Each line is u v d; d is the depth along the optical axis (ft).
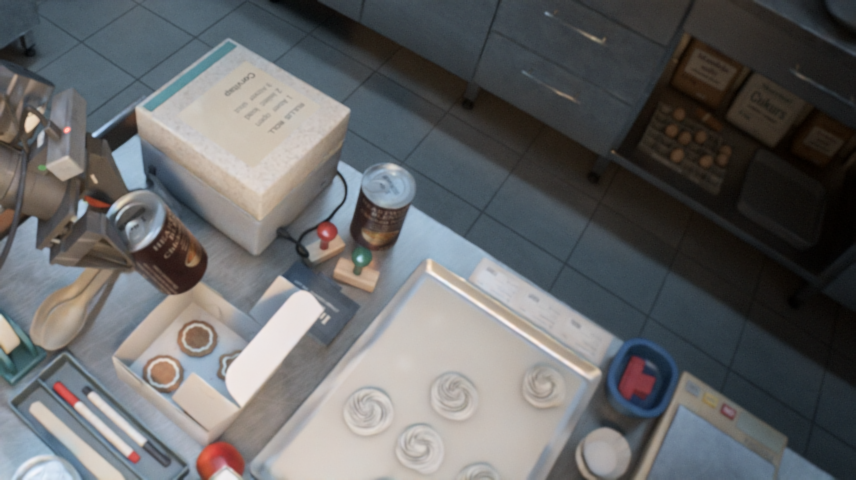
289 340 2.362
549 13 6.418
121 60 8.593
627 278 6.635
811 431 5.440
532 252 6.858
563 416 2.846
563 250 6.870
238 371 2.241
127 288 3.278
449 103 8.212
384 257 3.408
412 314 3.194
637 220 7.109
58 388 2.894
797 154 6.910
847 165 6.791
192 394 2.458
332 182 3.708
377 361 3.041
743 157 6.940
